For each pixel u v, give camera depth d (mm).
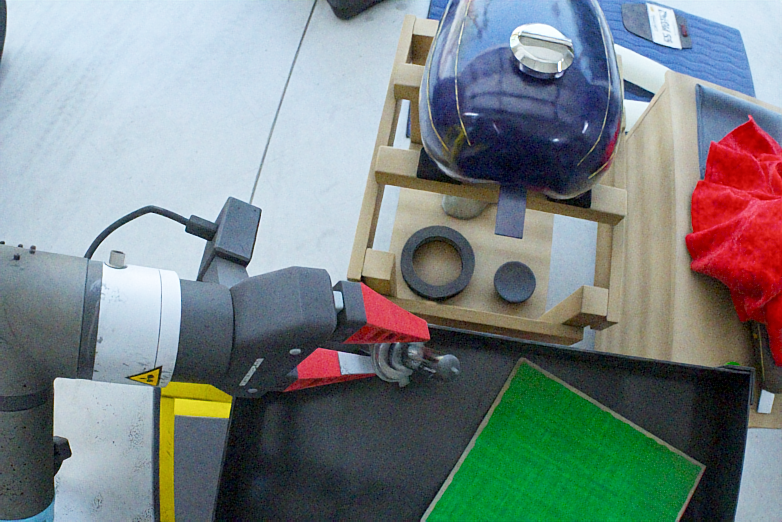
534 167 546
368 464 409
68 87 1438
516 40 498
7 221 1317
